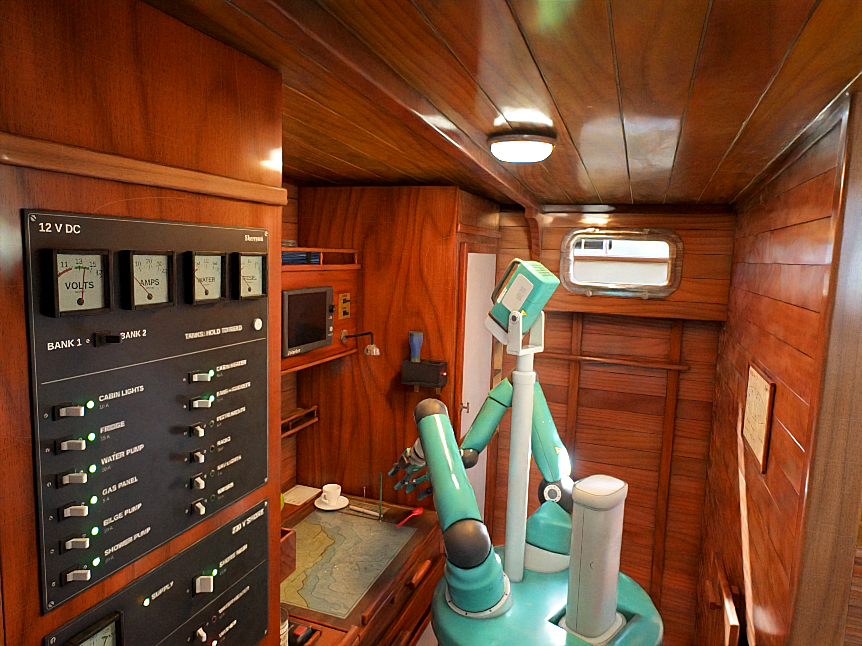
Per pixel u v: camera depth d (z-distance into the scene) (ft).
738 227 6.908
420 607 5.900
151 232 2.429
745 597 4.961
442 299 6.443
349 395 6.978
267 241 3.175
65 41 2.029
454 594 4.315
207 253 2.691
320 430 7.172
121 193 2.289
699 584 7.918
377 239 6.646
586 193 6.845
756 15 2.303
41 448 2.044
